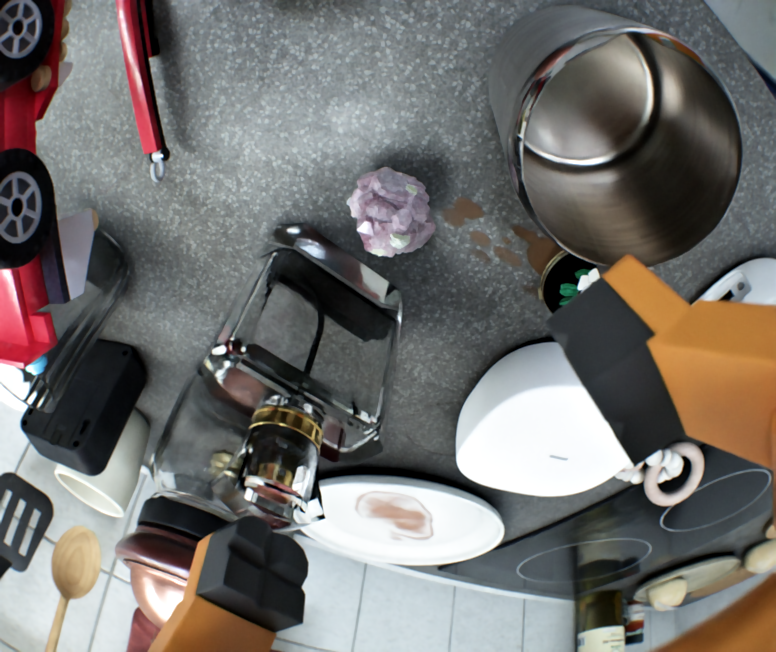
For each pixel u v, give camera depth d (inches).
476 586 23.94
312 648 17.29
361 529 18.24
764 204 6.63
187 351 11.82
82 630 12.00
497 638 22.38
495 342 10.21
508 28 5.69
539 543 17.82
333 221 8.56
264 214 8.60
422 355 10.77
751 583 26.70
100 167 8.02
